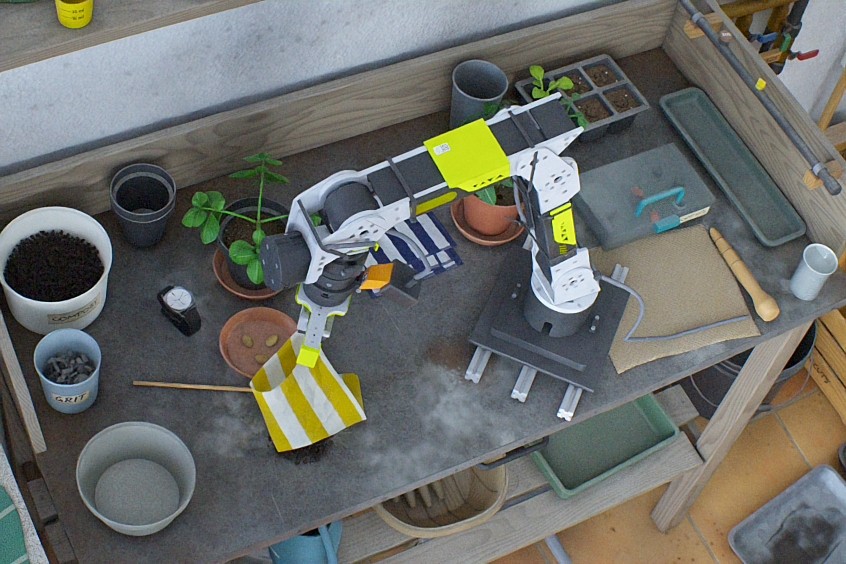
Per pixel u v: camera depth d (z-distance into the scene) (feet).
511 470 8.198
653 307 6.742
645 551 9.039
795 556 9.074
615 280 6.182
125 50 6.171
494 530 7.946
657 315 6.716
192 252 6.683
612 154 7.329
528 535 7.944
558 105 5.296
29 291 6.246
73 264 6.357
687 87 7.697
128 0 5.299
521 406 6.340
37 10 5.224
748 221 7.053
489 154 5.196
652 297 6.779
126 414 6.117
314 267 5.191
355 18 6.703
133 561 5.694
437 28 7.041
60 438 6.009
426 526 7.744
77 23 5.159
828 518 9.279
